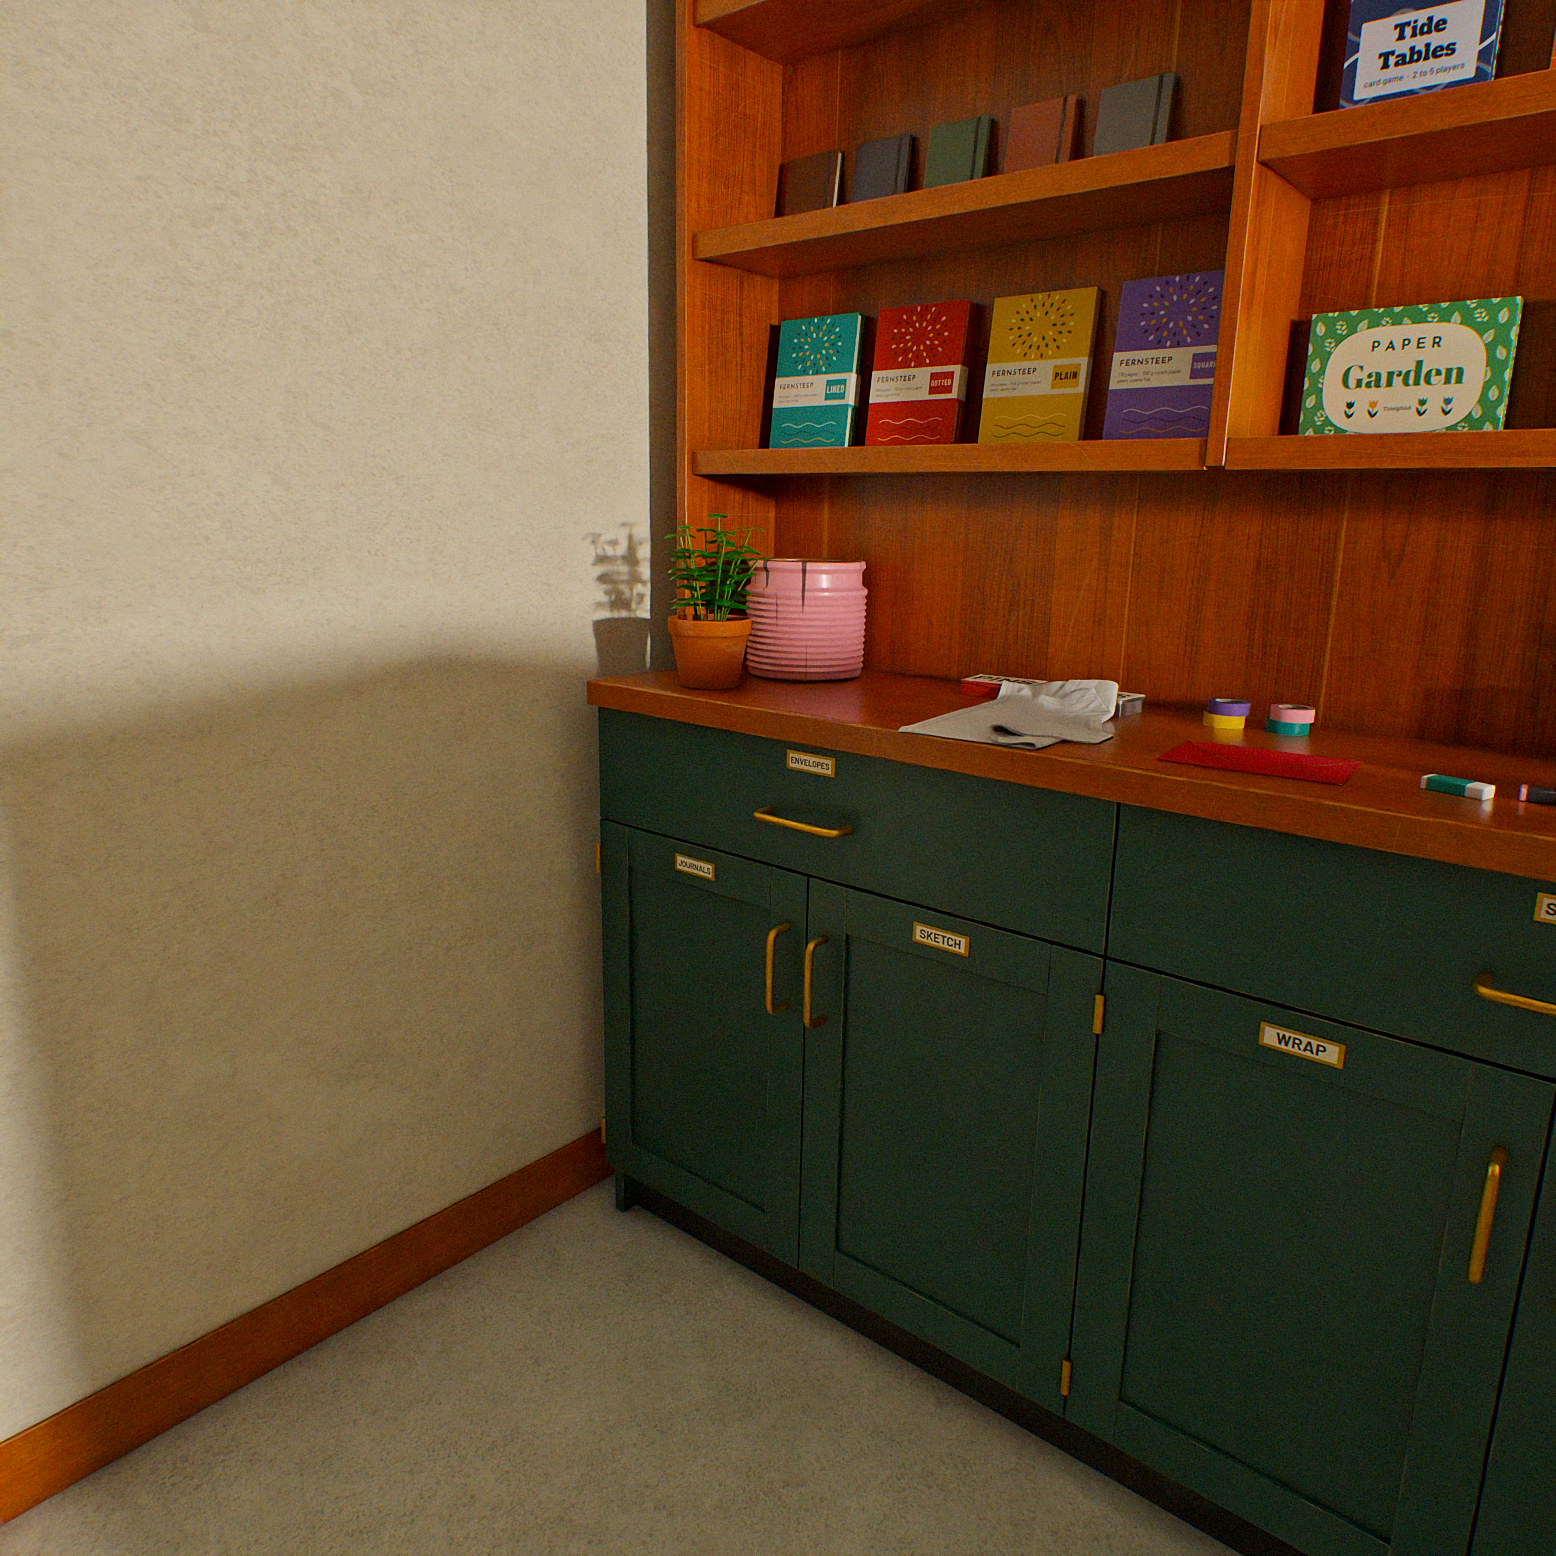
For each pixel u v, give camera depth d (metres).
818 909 1.423
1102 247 1.429
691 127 1.573
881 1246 1.457
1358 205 1.242
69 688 1.173
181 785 1.276
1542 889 0.916
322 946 1.444
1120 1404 1.255
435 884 1.563
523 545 1.586
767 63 1.666
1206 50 1.315
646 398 1.718
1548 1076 0.935
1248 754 1.177
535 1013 1.743
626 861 1.648
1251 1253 1.134
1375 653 1.304
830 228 1.456
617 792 1.635
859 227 1.428
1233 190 1.140
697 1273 1.685
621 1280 1.666
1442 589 1.250
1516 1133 0.957
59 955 1.206
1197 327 1.337
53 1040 1.215
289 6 1.233
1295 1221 1.100
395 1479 1.318
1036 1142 1.270
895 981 1.371
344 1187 1.527
